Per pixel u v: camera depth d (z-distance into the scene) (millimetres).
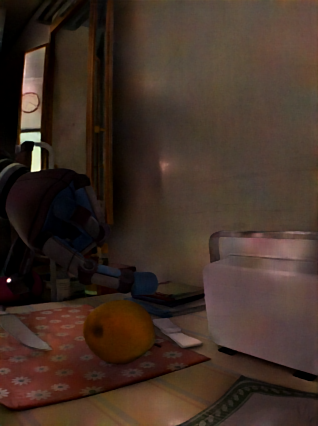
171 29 764
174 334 434
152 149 827
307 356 285
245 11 597
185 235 745
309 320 280
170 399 270
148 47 834
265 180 588
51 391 277
